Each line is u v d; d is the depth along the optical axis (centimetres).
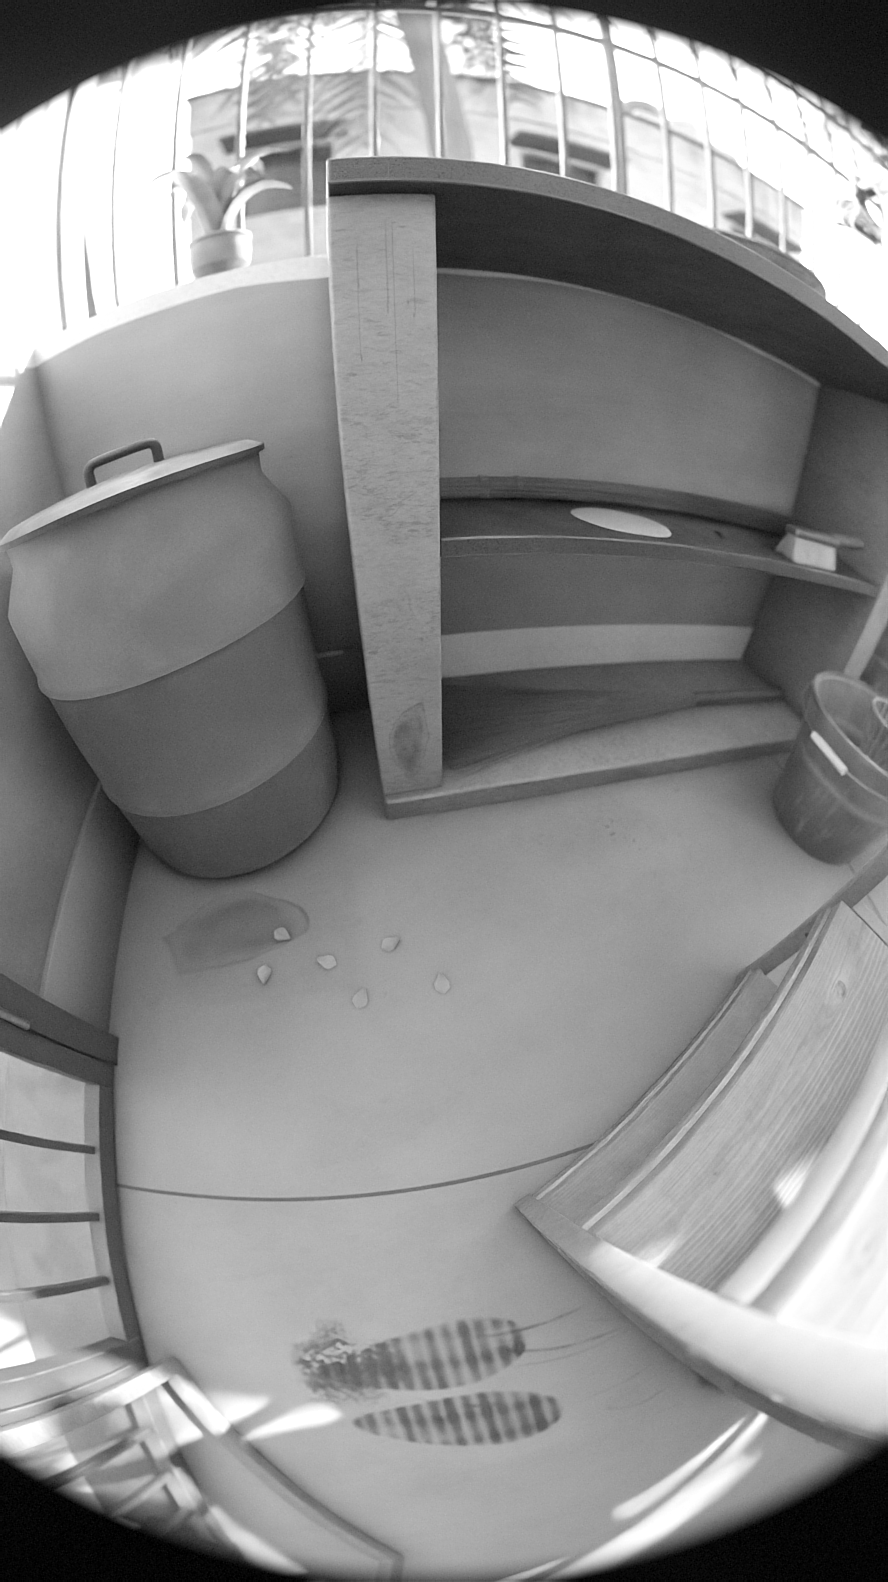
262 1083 49.1
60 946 45.8
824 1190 8.4
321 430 55.9
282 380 47.9
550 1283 31.2
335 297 23.8
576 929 64.1
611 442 63.4
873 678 90.1
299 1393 18.5
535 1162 42.7
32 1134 36.9
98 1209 30.1
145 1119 43.3
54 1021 38.2
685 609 94.2
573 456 65.3
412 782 74.3
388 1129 46.0
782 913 62.8
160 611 36.1
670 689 96.3
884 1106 9.2
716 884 67.8
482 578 82.2
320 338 43.9
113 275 26.9
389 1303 29.9
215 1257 31.7
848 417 45.9
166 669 39.9
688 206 189.6
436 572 48.8
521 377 53.4
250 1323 25.6
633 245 21.4
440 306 42.5
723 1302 6.8
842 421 48.0
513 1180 41.2
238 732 50.7
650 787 82.7
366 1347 25.1
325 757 69.9
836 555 66.4
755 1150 22.6
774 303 22.9
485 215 19.9
